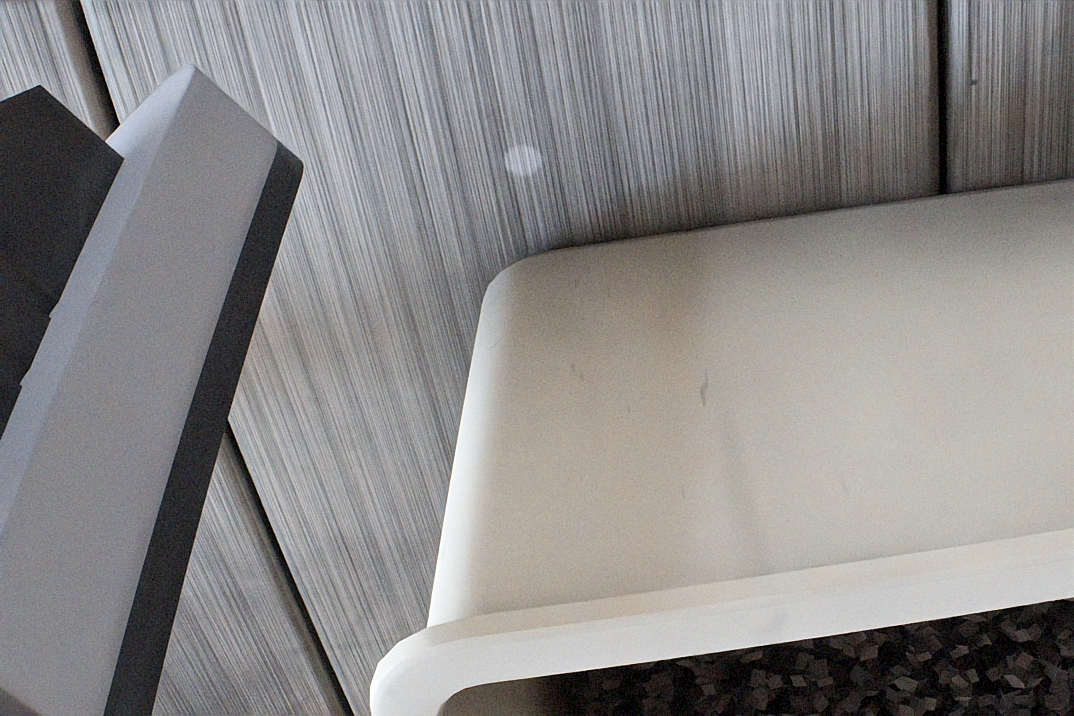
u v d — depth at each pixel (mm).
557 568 220
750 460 234
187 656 331
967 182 283
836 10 256
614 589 217
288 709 348
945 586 211
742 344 253
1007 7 261
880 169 278
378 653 340
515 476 234
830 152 274
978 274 263
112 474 54
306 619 334
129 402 56
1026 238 269
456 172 264
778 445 236
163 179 64
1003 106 273
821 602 209
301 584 322
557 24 249
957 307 257
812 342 252
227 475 299
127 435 55
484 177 265
